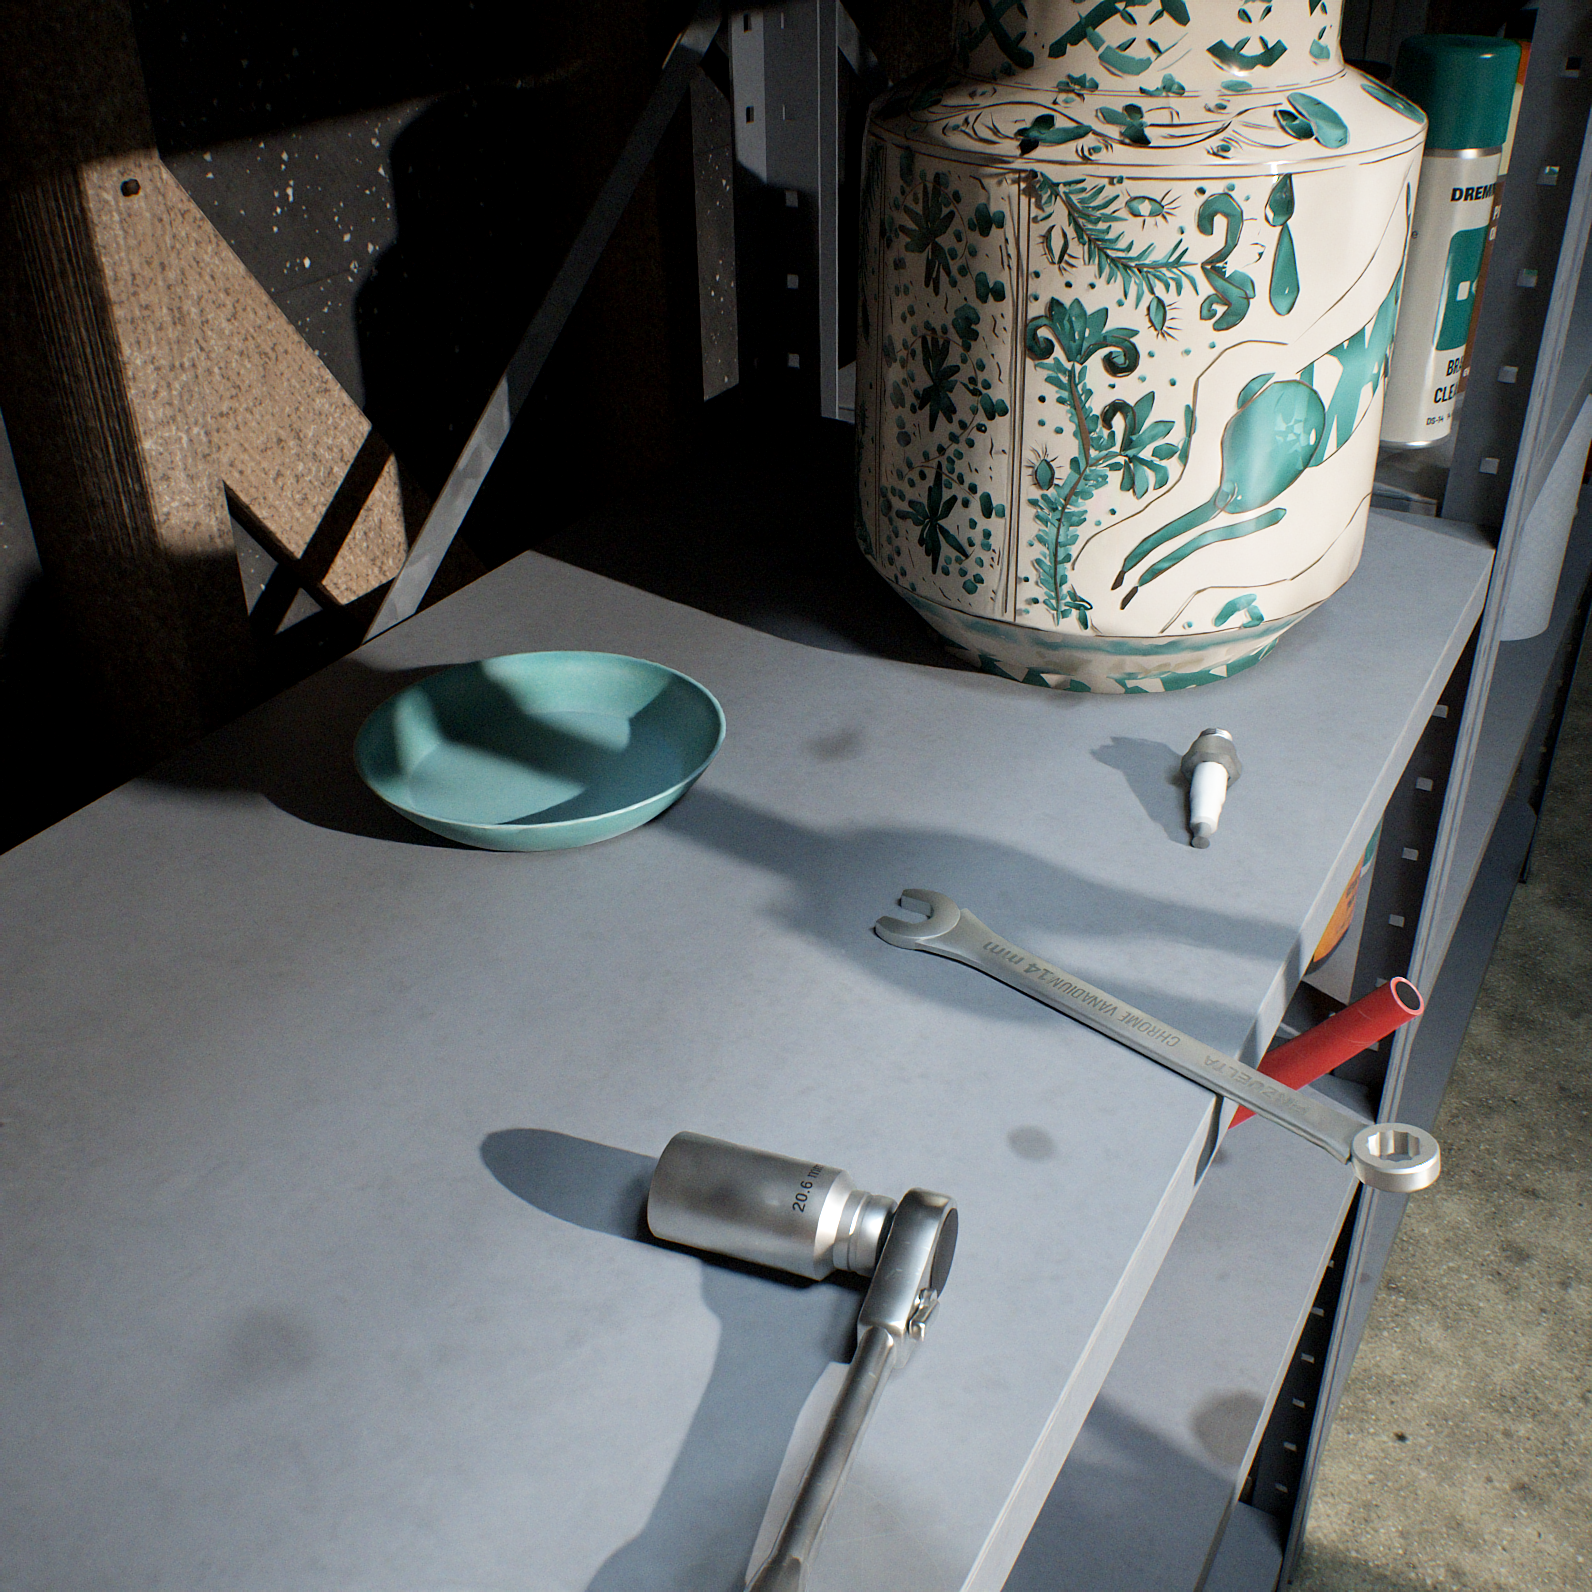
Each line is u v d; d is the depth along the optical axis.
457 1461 0.426
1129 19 0.640
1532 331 0.884
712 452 1.049
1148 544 0.702
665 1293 0.472
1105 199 0.637
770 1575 0.377
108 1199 0.505
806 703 0.768
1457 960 2.013
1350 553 0.762
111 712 0.826
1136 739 0.737
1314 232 0.652
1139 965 0.599
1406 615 0.842
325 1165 0.516
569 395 1.121
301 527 0.914
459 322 1.018
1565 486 1.645
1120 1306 0.482
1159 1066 0.552
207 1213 0.500
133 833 0.678
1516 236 0.867
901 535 0.758
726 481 1.006
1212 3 0.636
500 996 0.587
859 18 1.333
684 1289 0.473
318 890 0.643
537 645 0.820
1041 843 0.667
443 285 0.998
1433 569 0.889
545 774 0.707
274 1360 0.453
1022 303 0.667
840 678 0.788
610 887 0.643
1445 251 0.984
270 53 0.848
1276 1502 1.371
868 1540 0.406
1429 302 0.999
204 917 0.628
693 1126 0.530
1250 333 0.663
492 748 0.726
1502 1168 1.862
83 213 0.681
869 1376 0.424
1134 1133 0.526
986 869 0.652
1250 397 0.676
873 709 0.762
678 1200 0.470
